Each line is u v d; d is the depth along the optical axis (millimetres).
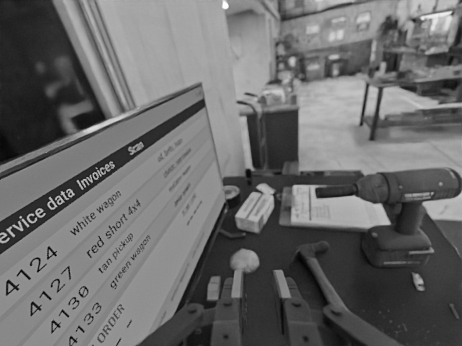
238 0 3777
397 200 441
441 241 579
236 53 5348
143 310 346
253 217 708
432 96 4850
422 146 3067
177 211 446
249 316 497
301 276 560
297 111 2545
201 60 1537
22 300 194
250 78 5567
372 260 543
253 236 709
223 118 1997
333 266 569
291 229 707
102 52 733
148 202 359
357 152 3234
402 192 427
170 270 421
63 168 228
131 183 322
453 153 2787
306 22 8556
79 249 245
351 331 92
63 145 229
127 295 314
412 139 3295
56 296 221
